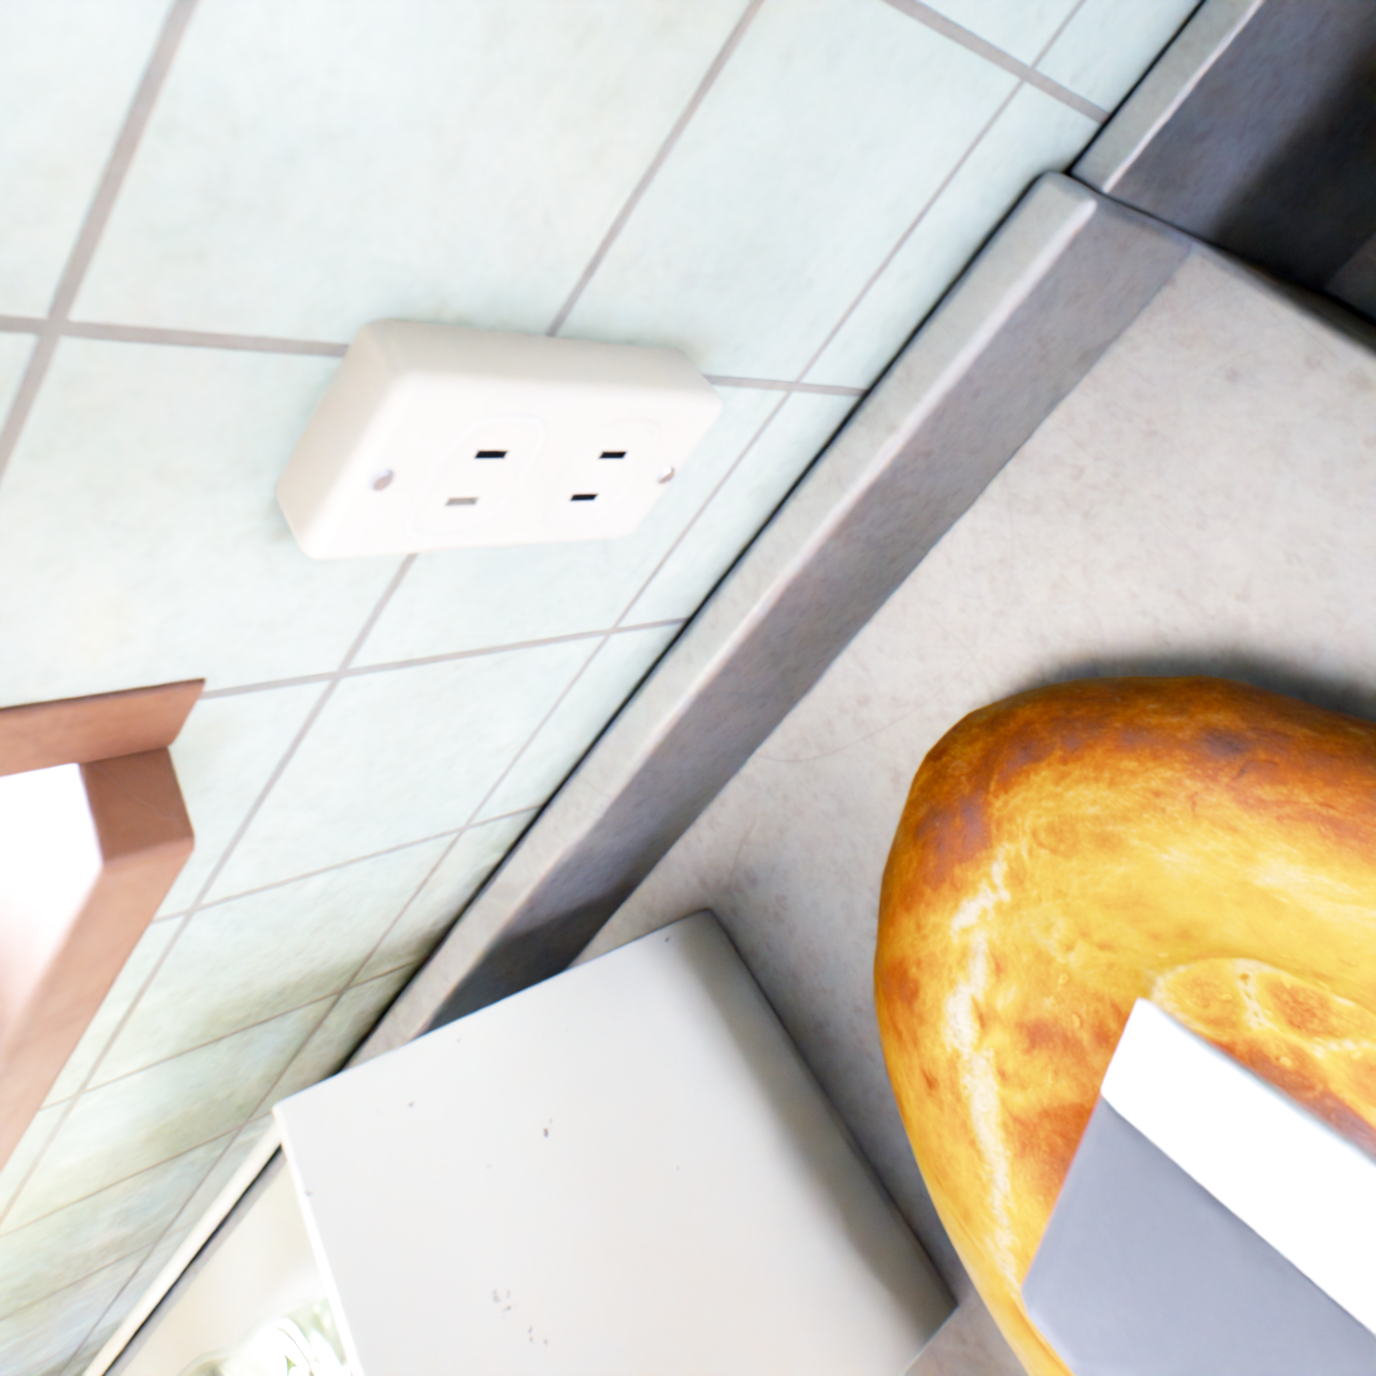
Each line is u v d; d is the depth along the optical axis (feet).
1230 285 1.045
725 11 0.623
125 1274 1.545
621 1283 0.960
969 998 0.985
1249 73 0.932
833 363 0.960
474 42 0.544
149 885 0.725
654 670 1.161
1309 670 0.959
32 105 0.448
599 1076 1.111
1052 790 0.968
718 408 0.782
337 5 0.492
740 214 0.751
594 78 0.602
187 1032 1.128
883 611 1.260
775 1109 1.175
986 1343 1.075
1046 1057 0.958
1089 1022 0.963
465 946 1.311
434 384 0.603
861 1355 1.006
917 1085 1.005
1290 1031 0.891
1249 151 1.038
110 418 0.571
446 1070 1.043
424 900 1.251
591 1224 0.989
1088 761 0.953
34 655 0.653
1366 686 0.928
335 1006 1.315
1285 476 0.992
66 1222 1.288
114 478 0.599
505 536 0.734
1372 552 0.938
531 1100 1.057
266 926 1.068
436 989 1.339
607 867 1.324
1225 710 0.904
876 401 1.009
